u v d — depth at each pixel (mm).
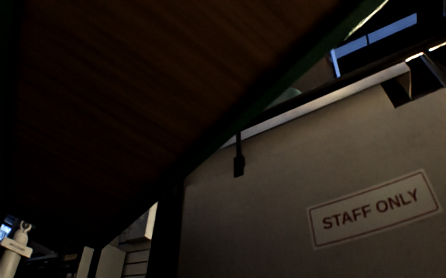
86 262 1716
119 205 622
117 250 2010
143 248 2033
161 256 545
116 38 305
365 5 240
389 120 400
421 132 354
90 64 332
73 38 303
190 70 338
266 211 445
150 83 355
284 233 402
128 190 566
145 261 1944
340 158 419
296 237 387
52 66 333
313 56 290
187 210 555
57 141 452
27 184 580
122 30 297
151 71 340
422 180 317
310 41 289
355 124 437
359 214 349
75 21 286
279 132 581
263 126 619
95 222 713
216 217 500
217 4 274
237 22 288
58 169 521
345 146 425
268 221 431
